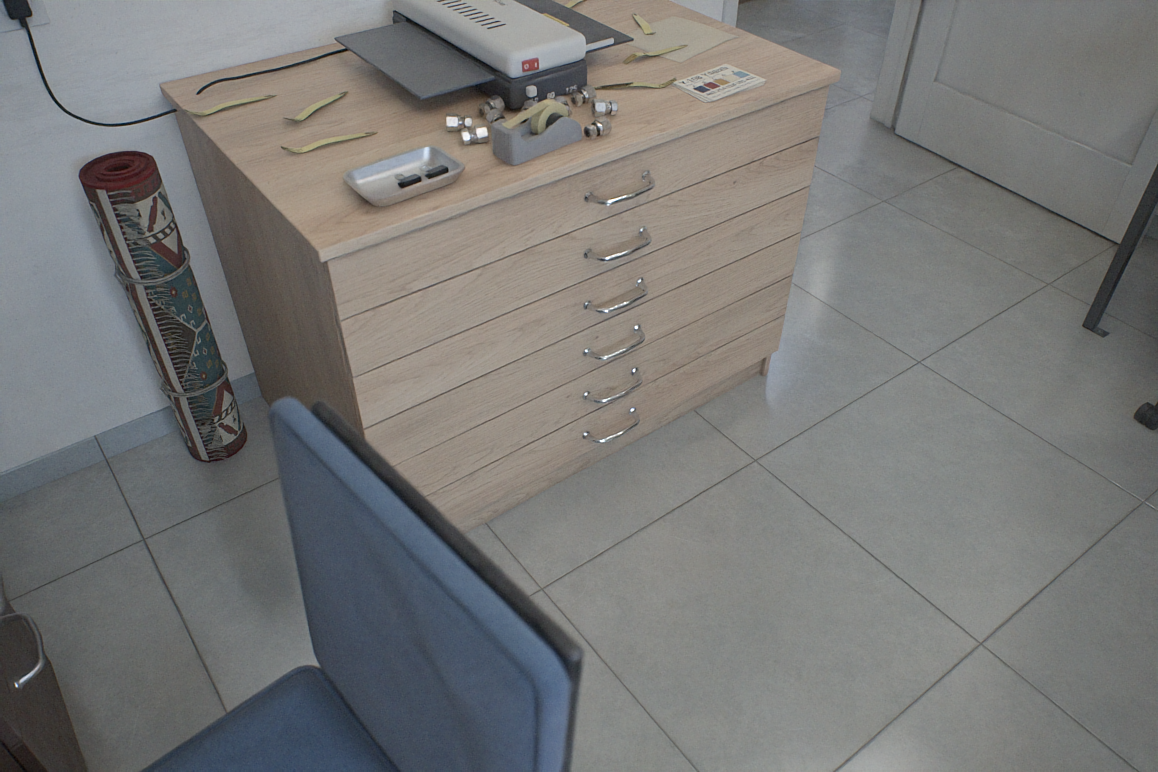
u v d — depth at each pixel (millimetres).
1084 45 2648
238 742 1061
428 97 1530
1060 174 2840
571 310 1665
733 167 1729
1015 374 2296
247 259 1717
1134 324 2460
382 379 1472
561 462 1909
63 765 1312
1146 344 2393
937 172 3119
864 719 1580
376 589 816
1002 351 2367
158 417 2074
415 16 1743
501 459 1778
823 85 1743
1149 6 2463
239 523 1909
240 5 1712
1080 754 1534
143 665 1652
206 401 1934
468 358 1568
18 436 1904
